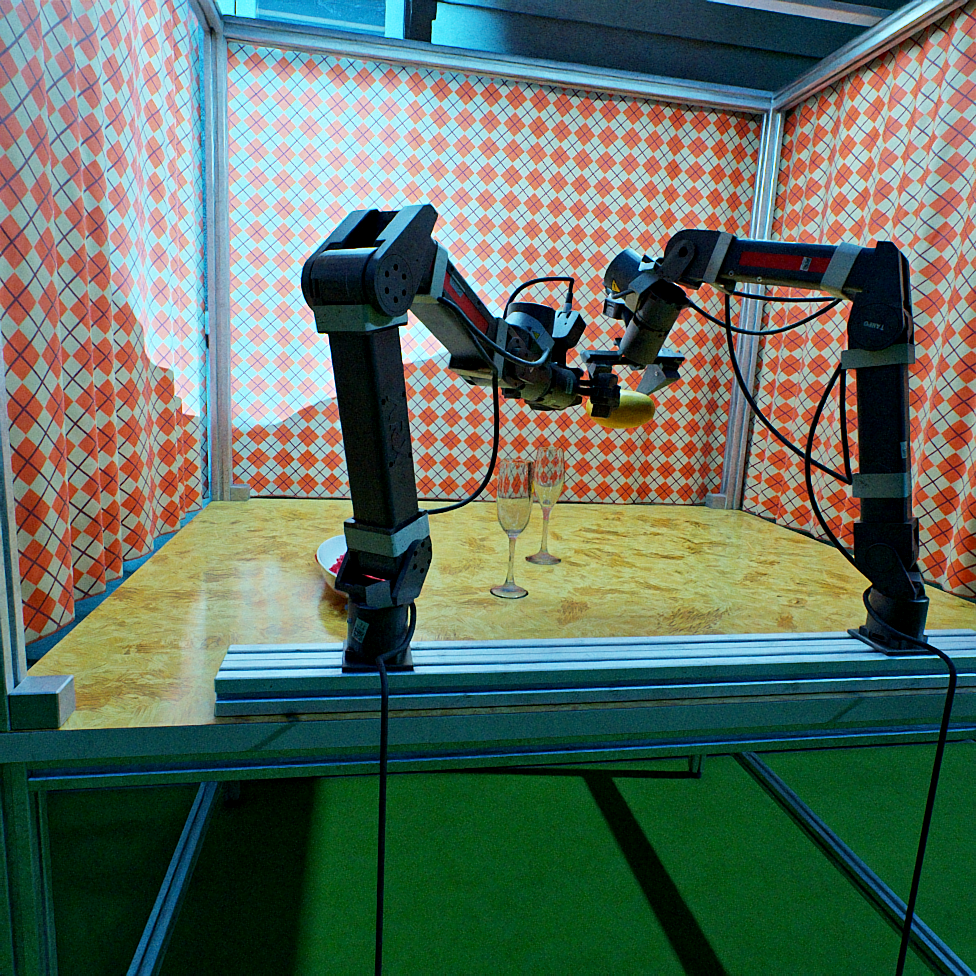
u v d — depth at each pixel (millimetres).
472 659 719
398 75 1551
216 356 1551
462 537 1394
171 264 1310
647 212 1713
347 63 1542
